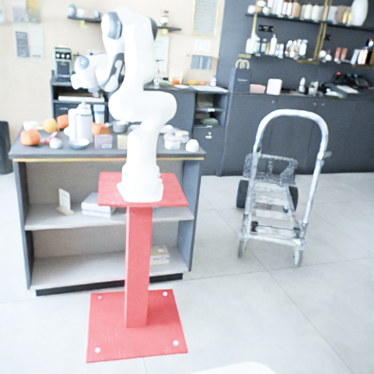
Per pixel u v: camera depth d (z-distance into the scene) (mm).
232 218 2931
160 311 1824
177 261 2103
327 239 2741
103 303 1841
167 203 1352
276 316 1887
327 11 3671
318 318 1902
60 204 1838
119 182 1504
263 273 2243
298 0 3780
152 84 3474
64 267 1950
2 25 3089
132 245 1528
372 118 4121
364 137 4194
